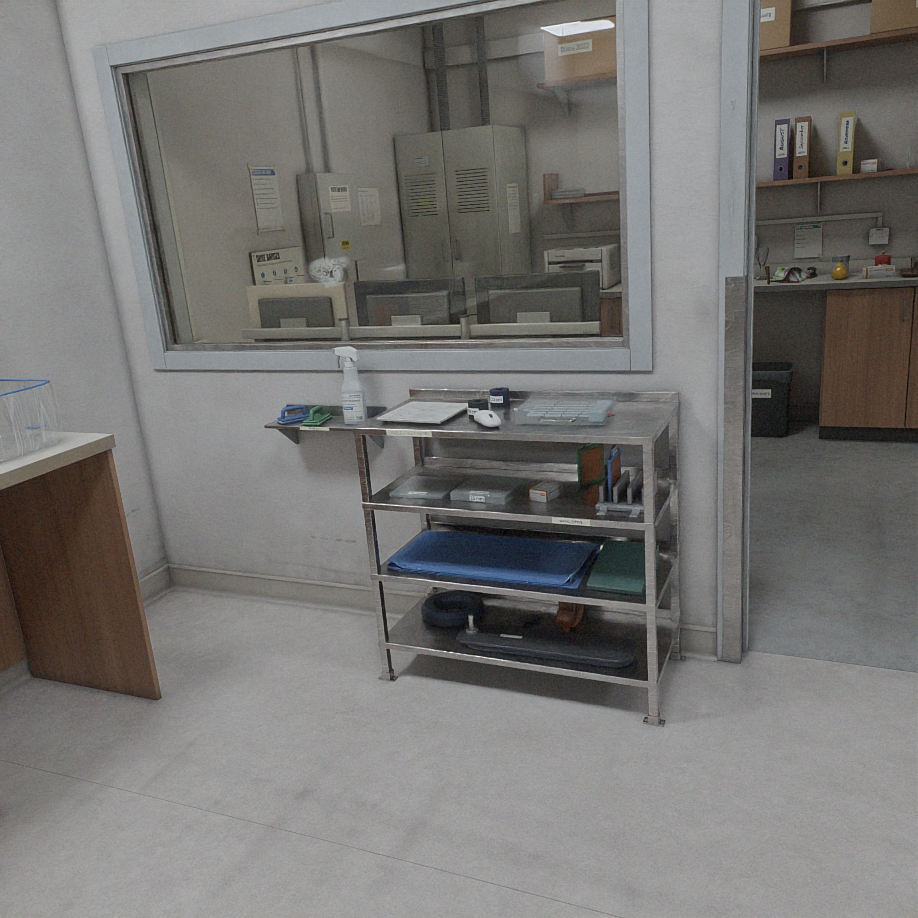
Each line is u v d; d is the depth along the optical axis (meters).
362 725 2.578
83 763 2.515
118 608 2.753
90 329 3.226
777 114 4.963
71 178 3.124
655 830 2.067
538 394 2.723
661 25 2.311
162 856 2.119
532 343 2.724
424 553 2.811
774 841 2.006
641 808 2.142
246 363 3.163
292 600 3.426
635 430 2.294
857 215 4.936
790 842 2.000
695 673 2.708
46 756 2.565
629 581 2.454
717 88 2.302
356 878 1.995
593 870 1.961
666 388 2.589
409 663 2.904
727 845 2.004
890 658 2.709
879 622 2.927
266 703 2.738
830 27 4.745
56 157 3.063
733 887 1.886
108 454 2.574
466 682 2.761
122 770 2.466
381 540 3.173
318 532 3.278
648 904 1.859
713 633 2.759
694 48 2.296
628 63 2.359
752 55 2.303
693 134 2.357
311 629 3.199
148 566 3.547
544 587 2.515
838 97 4.824
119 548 2.670
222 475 3.384
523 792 2.232
